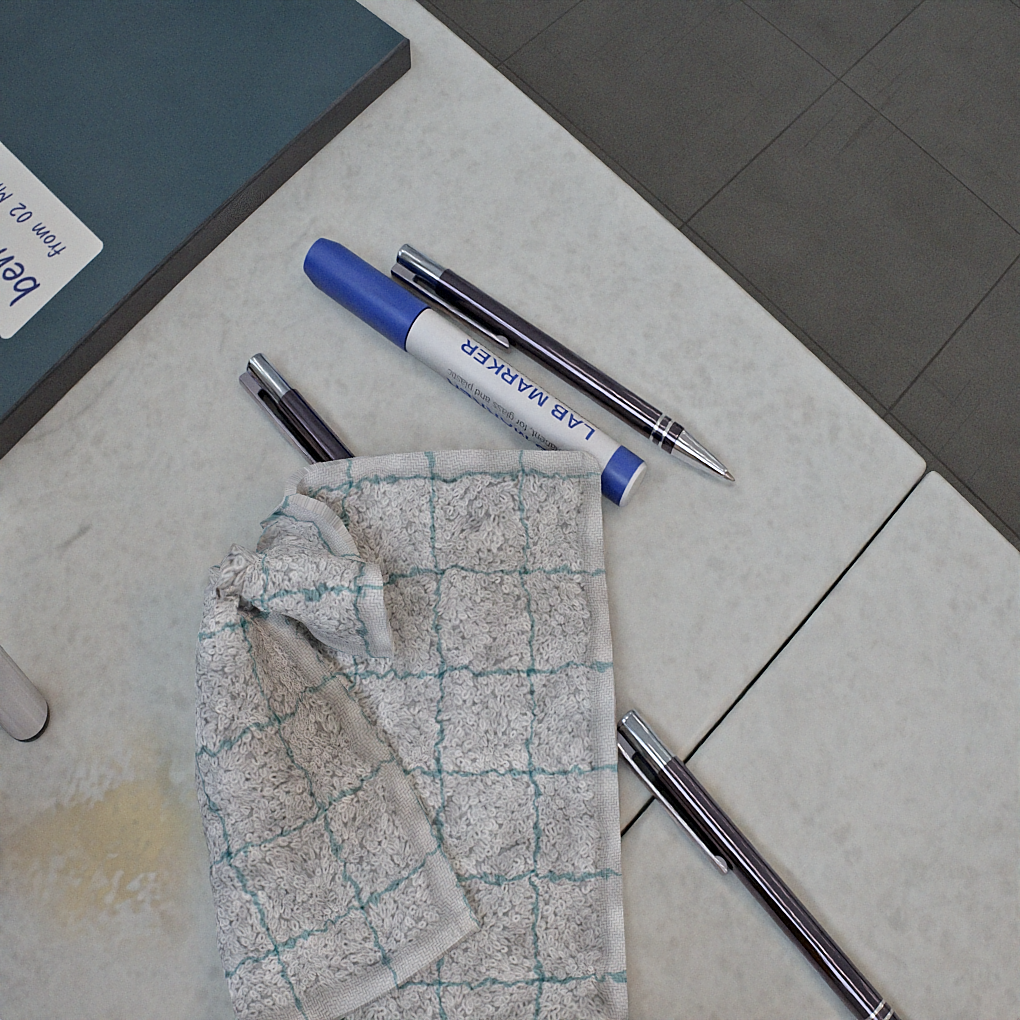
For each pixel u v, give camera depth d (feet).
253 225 1.485
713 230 5.142
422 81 1.579
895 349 4.946
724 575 1.327
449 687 1.246
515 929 1.162
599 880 1.185
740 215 5.177
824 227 5.169
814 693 1.278
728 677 1.283
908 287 5.066
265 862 1.148
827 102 5.442
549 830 1.202
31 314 1.377
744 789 1.238
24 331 1.368
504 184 1.517
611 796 1.207
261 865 1.146
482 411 1.395
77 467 1.355
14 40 1.540
